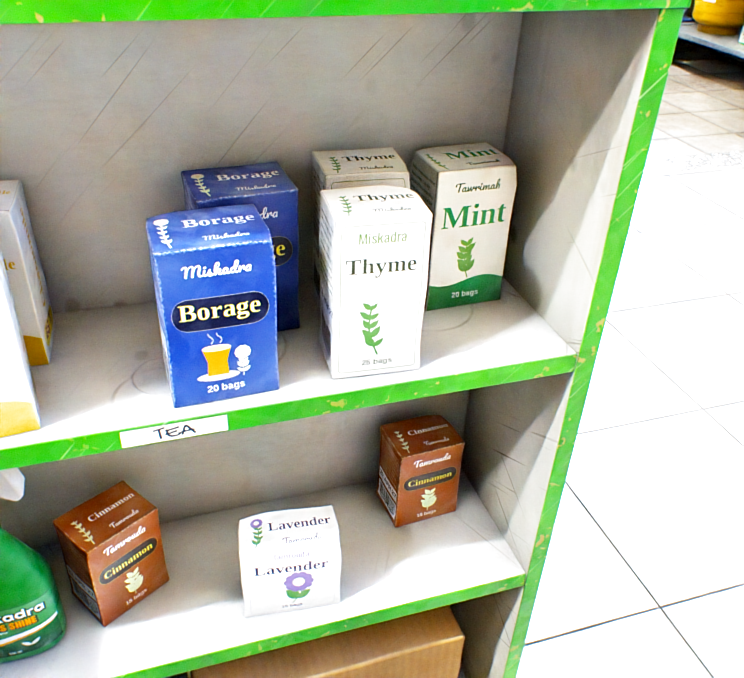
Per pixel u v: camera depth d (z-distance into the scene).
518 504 0.772
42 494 0.751
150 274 0.658
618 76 0.523
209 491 0.817
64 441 0.515
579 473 1.412
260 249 0.500
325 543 0.687
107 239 0.629
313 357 0.606
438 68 0.636
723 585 1.205
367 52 0.611
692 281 2.069
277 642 0.710
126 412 0.540
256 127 0.616
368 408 0.822
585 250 0.592
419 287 0.554
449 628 0.834
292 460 0.829
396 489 0.799
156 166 0.609
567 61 0.579
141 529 0.693
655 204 2.521
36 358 0.581
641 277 2.079
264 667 0.787
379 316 0.560
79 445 0.521
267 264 0.508
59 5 0.371
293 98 0.613
